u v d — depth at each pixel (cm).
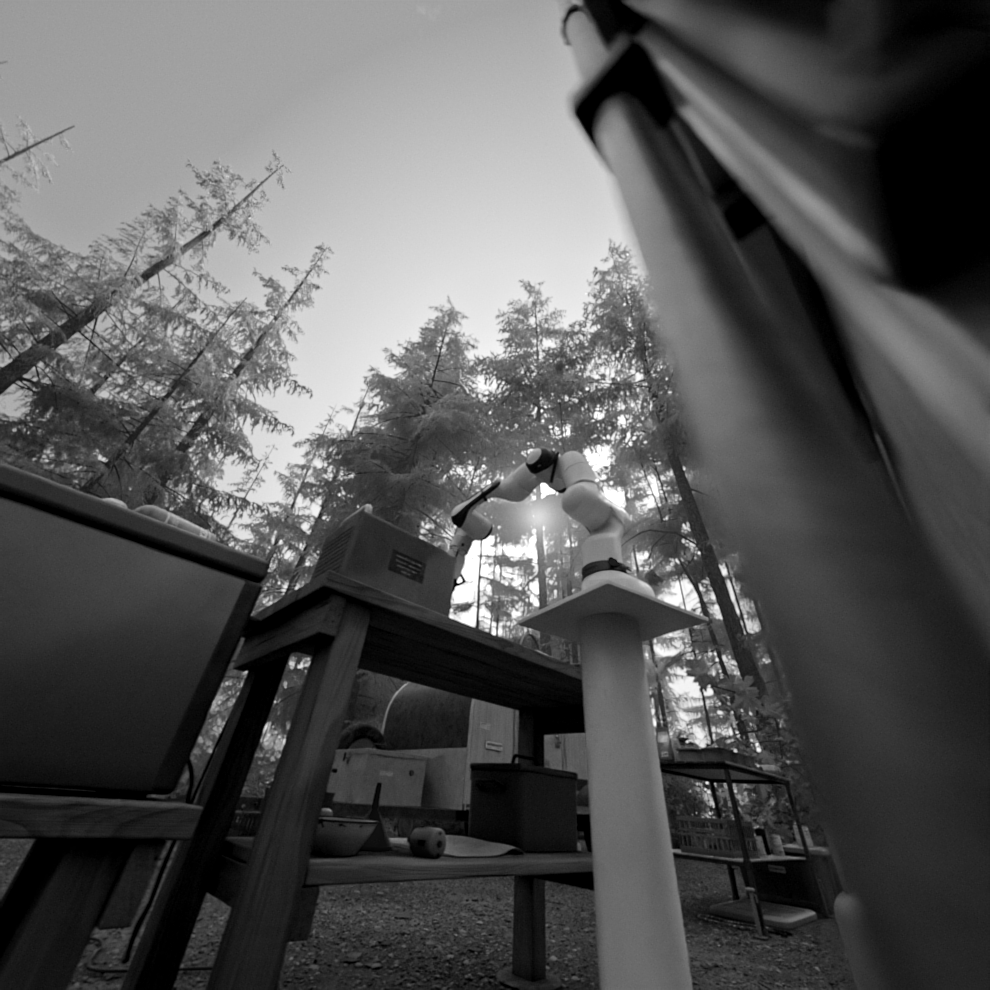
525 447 1843.5
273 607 102.1
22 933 47.6
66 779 59.1
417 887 255.2
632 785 79.6
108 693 65.3
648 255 10.9
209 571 81.6
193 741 70.1
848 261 6.6
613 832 76.5
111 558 72.0
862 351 27.8
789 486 5.4
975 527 24.2
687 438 1718.8
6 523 64.8
